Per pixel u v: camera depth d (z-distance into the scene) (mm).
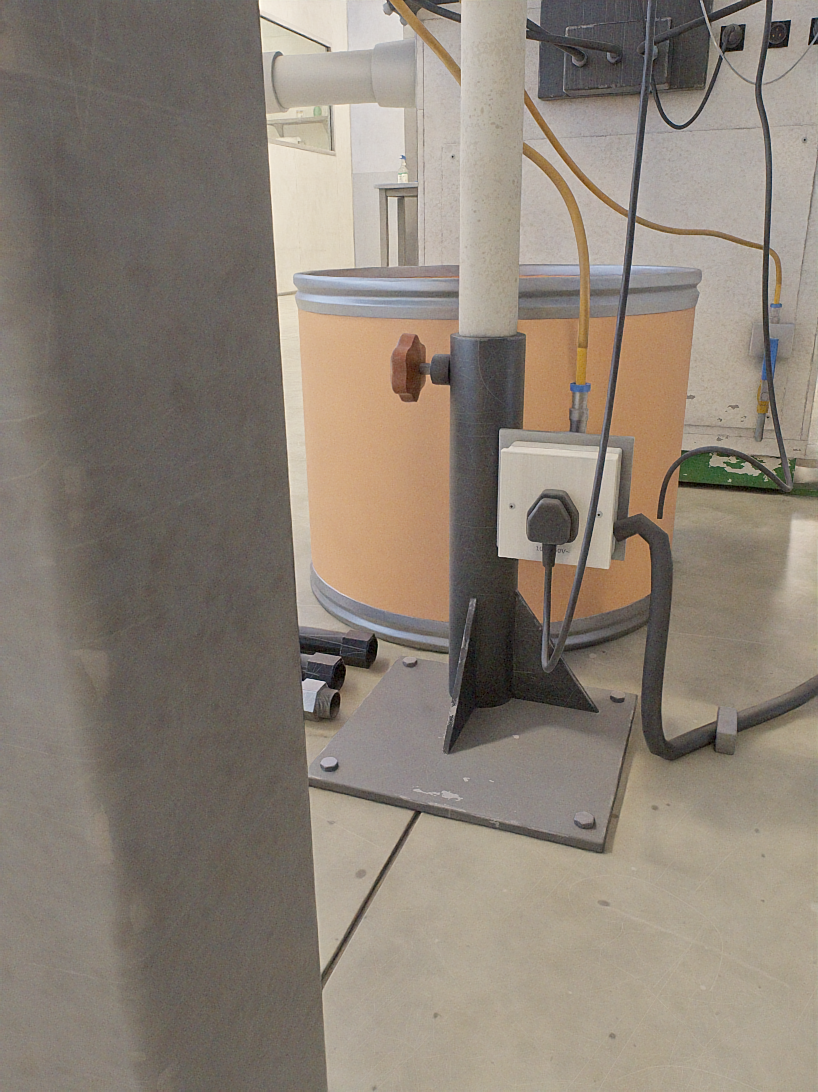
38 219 78
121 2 85
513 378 666
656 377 836
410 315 779
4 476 86
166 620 103
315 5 6926
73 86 80
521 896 556
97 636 92
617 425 821
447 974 497
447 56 675
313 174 7207
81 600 90
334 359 855
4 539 89
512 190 625
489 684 753
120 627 95
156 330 95
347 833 618
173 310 98
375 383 823
